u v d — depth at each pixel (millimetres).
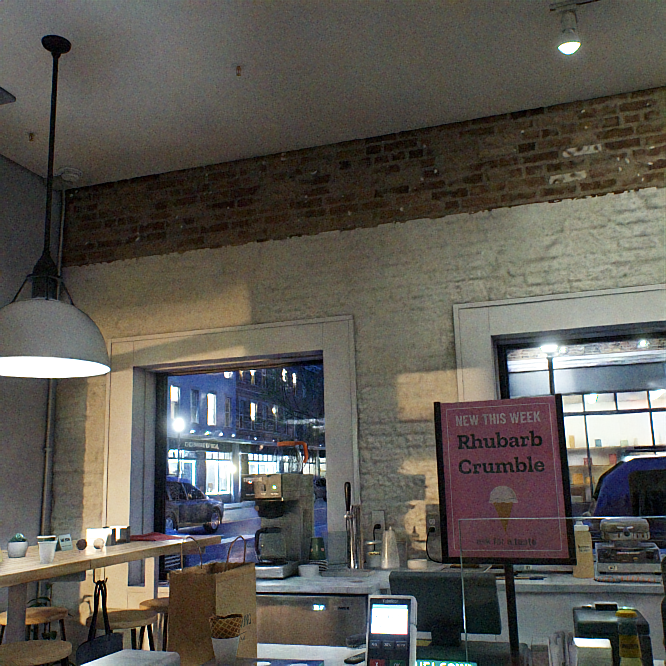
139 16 3210
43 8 3137
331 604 3068
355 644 1785
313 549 3520
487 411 1310
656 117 3907
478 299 4033
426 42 3466
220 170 4703
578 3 3197
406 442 4027
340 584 3097
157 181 4838
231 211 4619
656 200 3827
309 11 3210
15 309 2933
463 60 3625
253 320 4435
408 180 4280
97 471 4595
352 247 4330
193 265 4637
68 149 4454
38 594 4450
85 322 3040
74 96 3852
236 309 4489
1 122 4102
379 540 3978
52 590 4547
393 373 4109
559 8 3195
